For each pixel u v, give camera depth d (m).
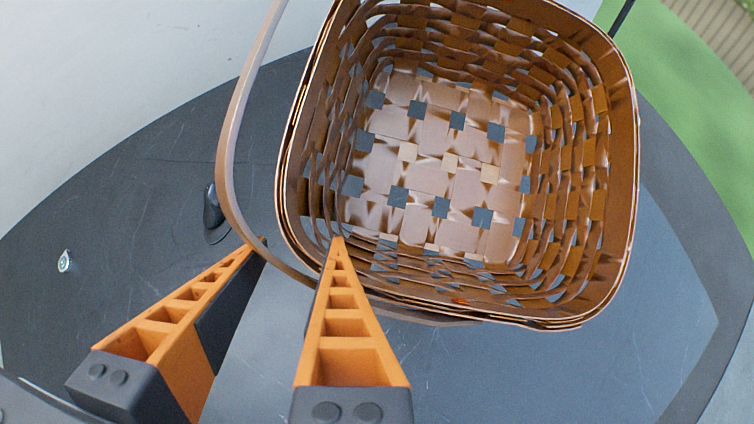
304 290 0.540
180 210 0.605
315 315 0.070
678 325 0.478
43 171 0.698
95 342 0.479
